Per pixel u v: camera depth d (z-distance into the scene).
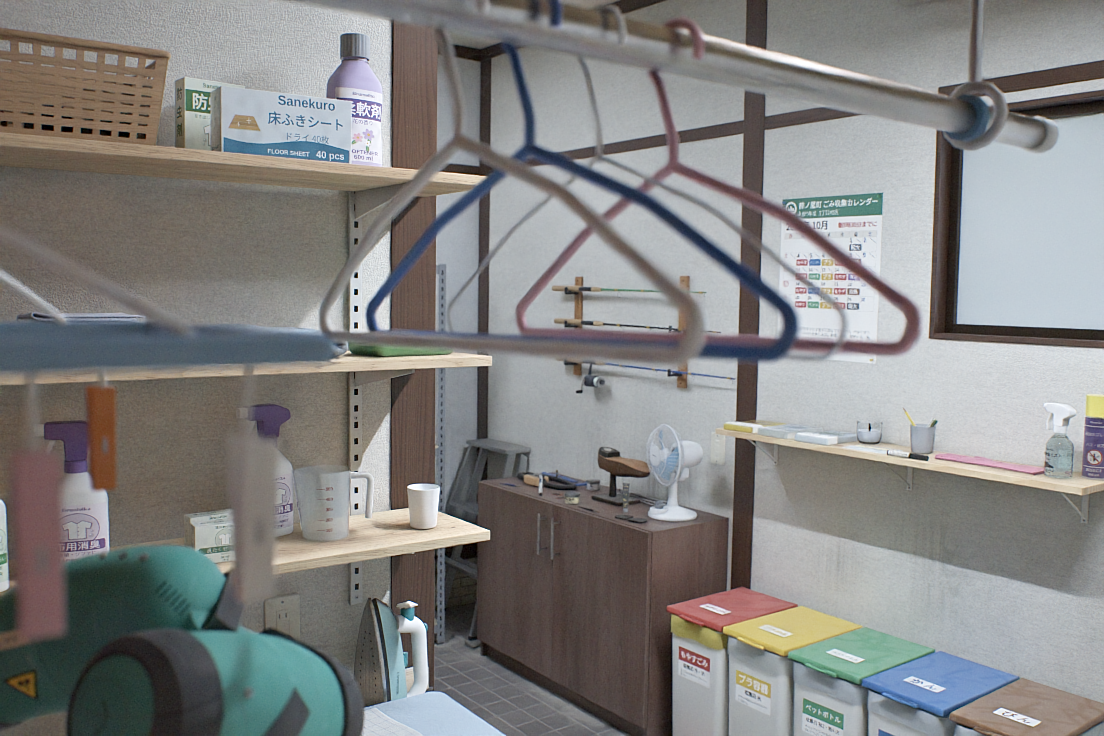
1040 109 2.785
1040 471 2.641
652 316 4.071
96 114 1.366
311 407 1.838
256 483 0.360
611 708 3.707
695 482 3.900
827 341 0.555
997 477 2.639
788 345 0.451
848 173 3.266
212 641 0.612
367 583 1.934
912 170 3.071
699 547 3.670
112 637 0.656
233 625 0.668
